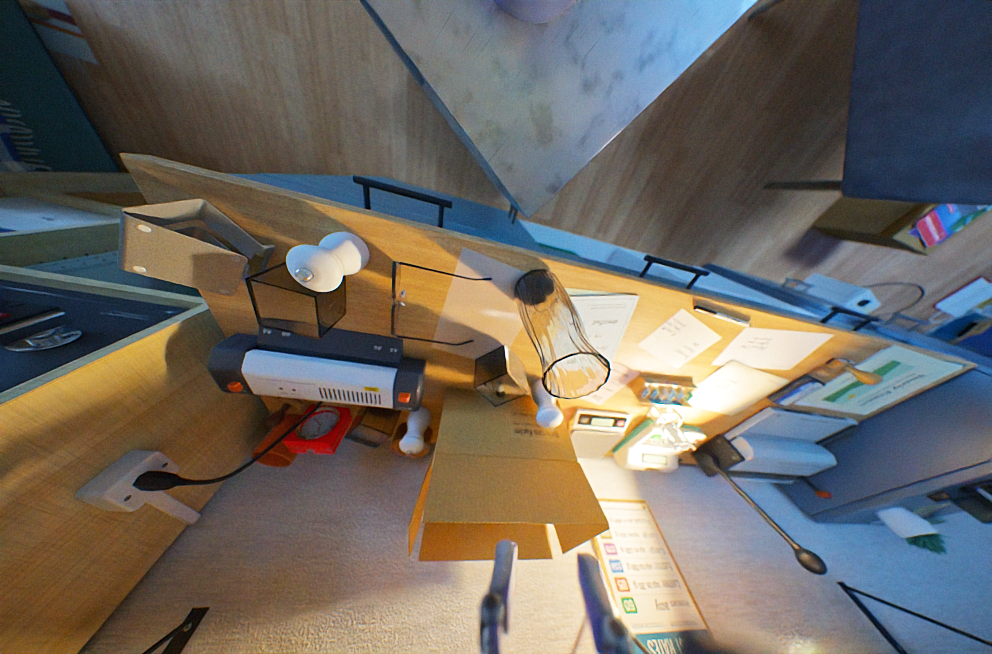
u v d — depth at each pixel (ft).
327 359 1.312
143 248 0.782
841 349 1.628
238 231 0.971
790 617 1.791
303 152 2.974
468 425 1.469
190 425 1.313
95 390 0.936
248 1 2.265
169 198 0.922
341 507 1.675
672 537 2.056
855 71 2.047
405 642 1.276
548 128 1.048
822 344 1.589
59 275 1.317
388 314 1.293
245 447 1.716
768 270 4.281
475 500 1.077
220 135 2.842
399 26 0.856
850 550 2.372
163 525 1.267
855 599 1.993
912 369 1.782
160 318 1.308
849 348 1.625
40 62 2.211
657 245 3.907
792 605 1.858
